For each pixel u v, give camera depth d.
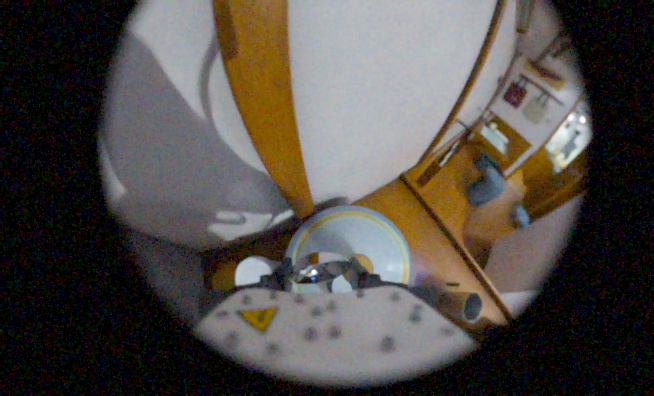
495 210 1.021
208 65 0.055
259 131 0.086
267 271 0.160
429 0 0.088
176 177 0.076
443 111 0.306
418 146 0.373
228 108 0.080
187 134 0.068
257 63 0.059
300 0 0.059
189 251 0.146
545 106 0.683
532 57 0.510
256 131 0.085
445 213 1.066
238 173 0.121
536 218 0.640
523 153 1.088
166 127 0.053
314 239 0.192
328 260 0.080
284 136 0.101
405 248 0.197
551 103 0.599
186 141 0.070
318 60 0.094
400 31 0.105
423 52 0.137
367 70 0.121
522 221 0.708
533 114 0.868
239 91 0.063
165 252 0.085
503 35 0.241
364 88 0.134
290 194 0.161
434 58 0.153
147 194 0.056
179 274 0.086
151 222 0.068
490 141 0.830
